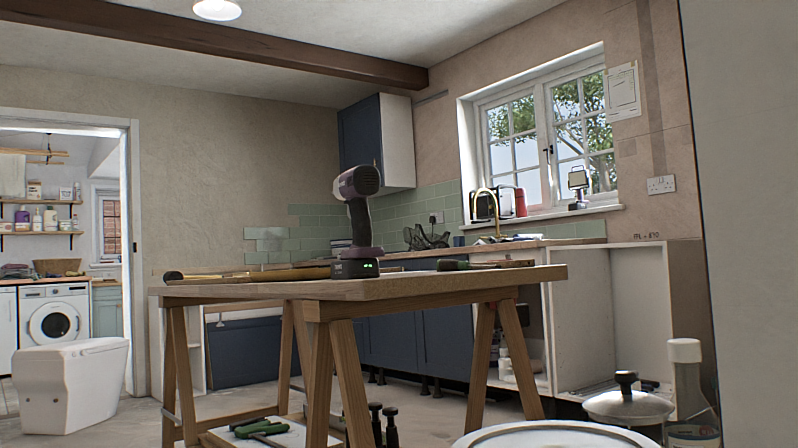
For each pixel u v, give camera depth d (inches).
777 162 7.83
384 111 168.61
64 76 153.18
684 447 23.63
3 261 223.06
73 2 112.21
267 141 188.36
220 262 174.75
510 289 58.39
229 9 97.25
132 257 159.50
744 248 8.18
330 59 148.49
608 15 121.08
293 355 177.18
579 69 134.48
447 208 162.25
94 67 151.62
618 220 119.53
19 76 146.59
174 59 150.23
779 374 7.80
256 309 175.48
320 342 47.48
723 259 8.42
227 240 176.79
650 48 113.46
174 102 170.91
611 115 120.60
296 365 176.76
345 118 182.74
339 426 78.80
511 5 130.81
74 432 121.94
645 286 111.92
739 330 8.24
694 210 106.66
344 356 44.70
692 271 92.62
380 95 168.30
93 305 229.14
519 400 128.62
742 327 8.20
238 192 180.52
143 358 158.03
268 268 183.24
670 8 110.05
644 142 114.74
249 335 170.94
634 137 116.51
